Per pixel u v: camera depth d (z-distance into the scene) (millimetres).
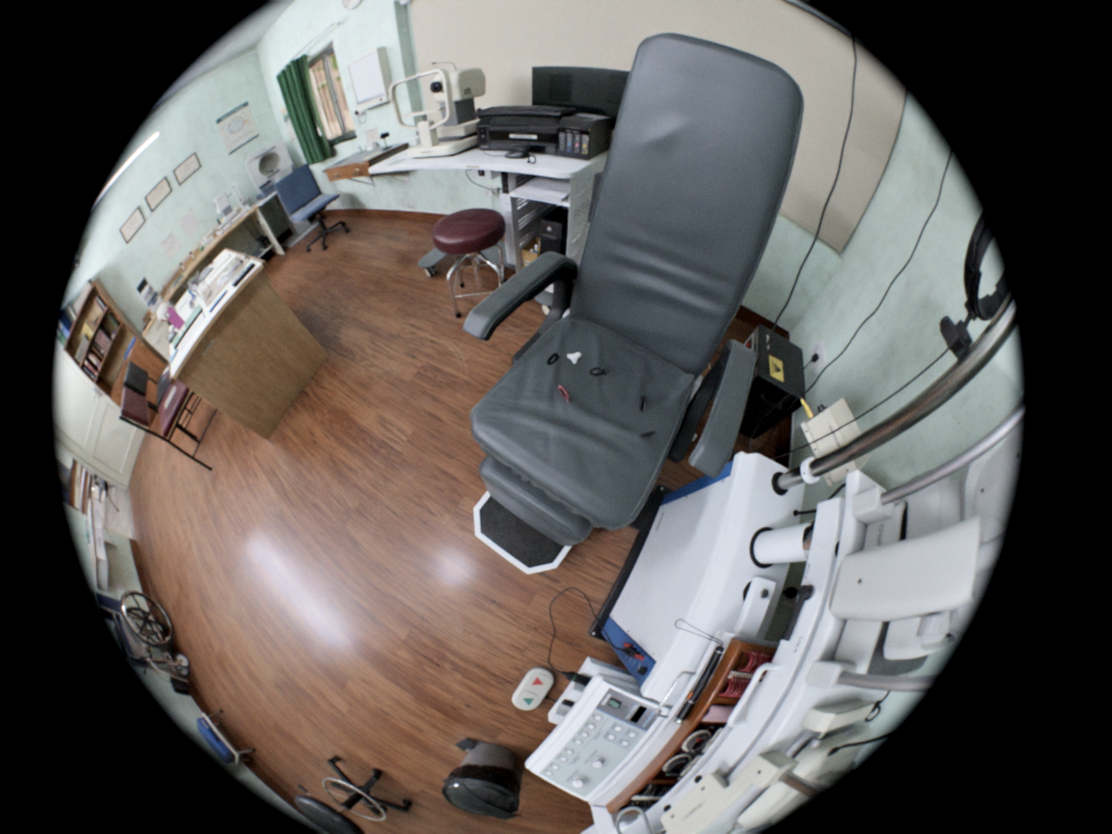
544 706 707
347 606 875
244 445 1214
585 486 618
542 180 1034
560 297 875
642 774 193
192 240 1271
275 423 1266
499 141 941
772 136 243
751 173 323
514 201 1084
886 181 345
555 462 646
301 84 841
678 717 261
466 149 1052
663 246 549
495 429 689
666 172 424
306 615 821
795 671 164
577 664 799
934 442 250
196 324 703
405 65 888
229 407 941
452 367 1422
